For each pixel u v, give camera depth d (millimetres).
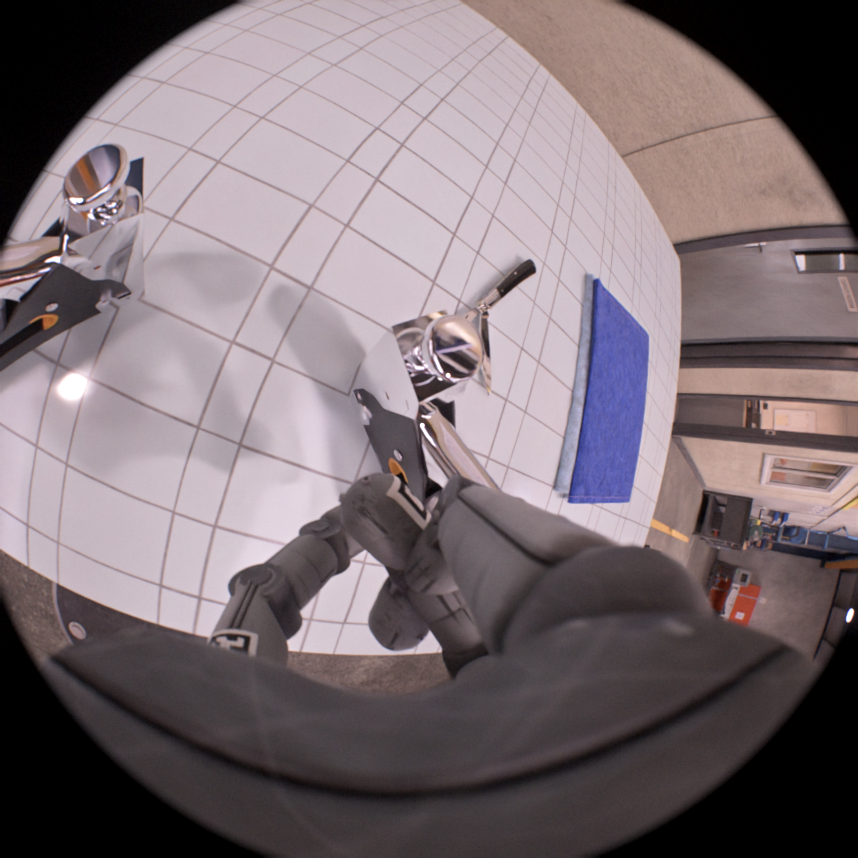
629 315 395
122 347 127
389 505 83
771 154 312
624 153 628
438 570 74
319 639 201
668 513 2774
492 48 260
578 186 351
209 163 136
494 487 154
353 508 82
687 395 1772
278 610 73
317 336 193
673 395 569
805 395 1029
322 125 172
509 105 276
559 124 335
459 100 236
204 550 159
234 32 101
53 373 100
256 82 134
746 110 257
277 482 185
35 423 93
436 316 138
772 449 1768
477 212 255
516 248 283
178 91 101
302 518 194
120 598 123
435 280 236
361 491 84
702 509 4160
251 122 143
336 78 167
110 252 75
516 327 286
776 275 1019
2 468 74
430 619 82
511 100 279
